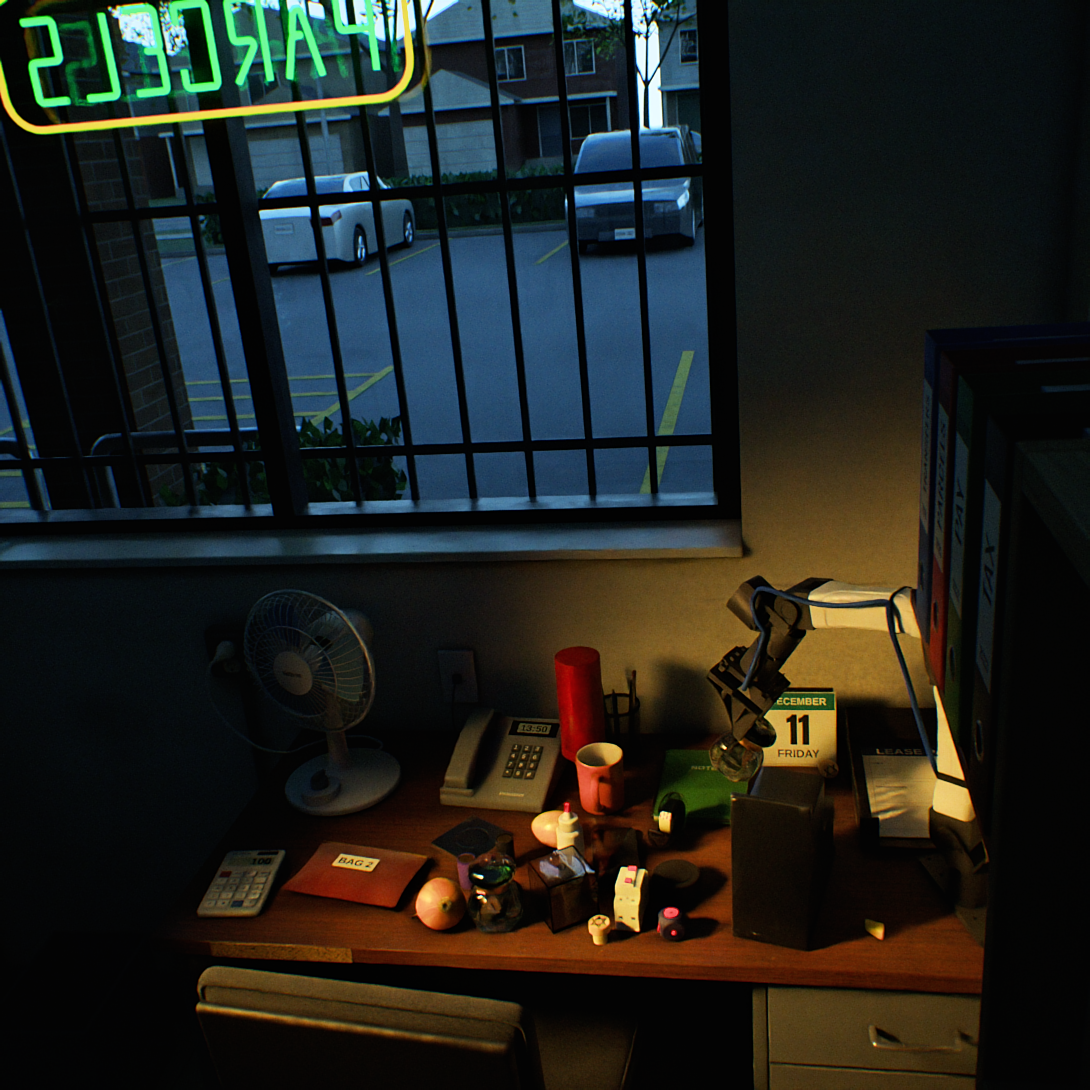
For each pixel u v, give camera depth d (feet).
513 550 6.668
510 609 6.873
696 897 5.503
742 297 5.977
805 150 5.667
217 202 6.687
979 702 2.935
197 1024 5.860
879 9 5.388
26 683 7.677
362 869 5.758
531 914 5.487
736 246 5.888
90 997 8.074
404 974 8.071
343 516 7.303
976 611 3.151
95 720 7.695
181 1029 8.336
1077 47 5.312
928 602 3.885
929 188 5.637
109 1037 7.268
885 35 5.424
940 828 5.160
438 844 6.038
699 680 6.839
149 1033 7.786
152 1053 7.816
